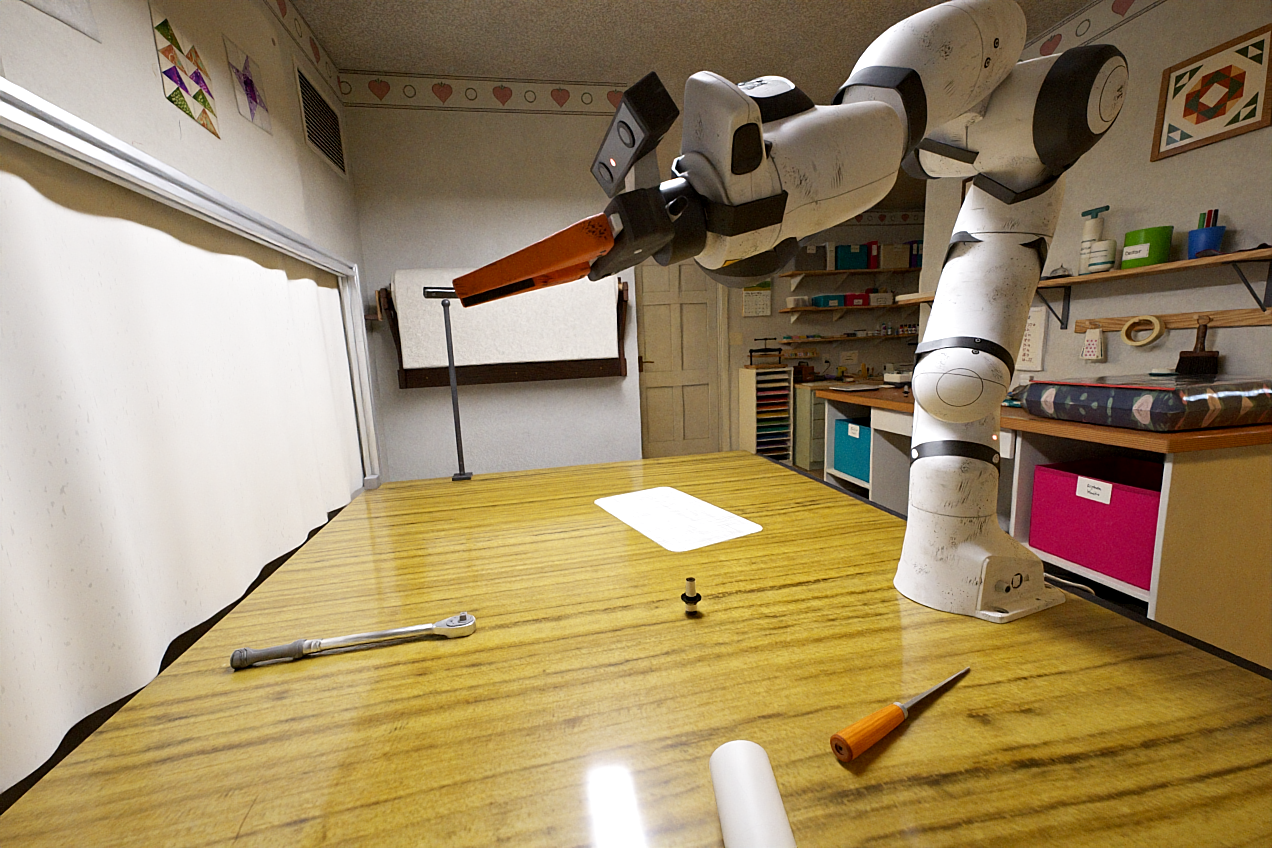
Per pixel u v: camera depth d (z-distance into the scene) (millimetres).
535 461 2449
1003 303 660
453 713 578
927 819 431
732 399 4937
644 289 4709
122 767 534
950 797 450
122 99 890
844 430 2681
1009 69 552
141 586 683
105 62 863
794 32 1986
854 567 890
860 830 423
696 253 393
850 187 385
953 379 641
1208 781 462
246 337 989
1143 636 669
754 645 678
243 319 984
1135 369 1869
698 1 1777
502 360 2109
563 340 2143
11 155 561
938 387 654
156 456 745
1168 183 1756
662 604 797
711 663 645
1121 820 429
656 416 4903
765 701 573
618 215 313
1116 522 1468
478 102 2185
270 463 1042
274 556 1052
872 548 965
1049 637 671
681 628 728
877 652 651
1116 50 530
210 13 1177
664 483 1482
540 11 1788
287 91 1591
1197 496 1339
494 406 2378
